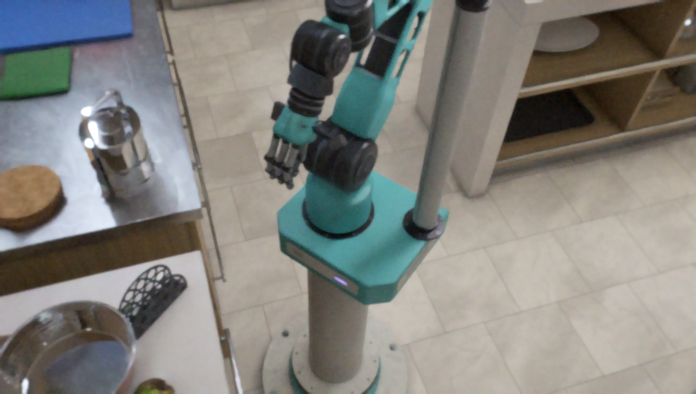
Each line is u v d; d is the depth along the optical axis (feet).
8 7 5.674
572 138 8.566
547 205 8.371
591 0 6.329
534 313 7.278
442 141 3.565
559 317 7.256
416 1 3.527
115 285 3.858
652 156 9.046
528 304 7.354
